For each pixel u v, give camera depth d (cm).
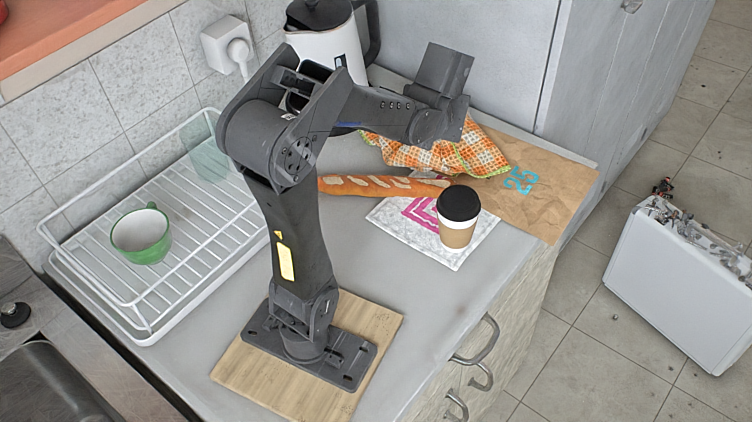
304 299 72.4
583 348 176.7
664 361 172.7
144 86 99.3
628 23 123.8
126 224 93.5
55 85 87.4
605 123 151.5
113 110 96.9
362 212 102.9
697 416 162.2
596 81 125.6
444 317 88.8
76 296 95.4
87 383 89.8
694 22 181.6
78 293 95.8
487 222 99.2
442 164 101.3
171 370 86.1
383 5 118.7
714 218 204.2
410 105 72.6
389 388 82.3
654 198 162.0
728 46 263.4
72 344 89.9
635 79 154.7
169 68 101.5
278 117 55.0
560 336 179.5
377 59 130.1
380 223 100.5
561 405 166.2
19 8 67.4
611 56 125.6
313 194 62.6
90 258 99.7
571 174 105.2
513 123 115.7
